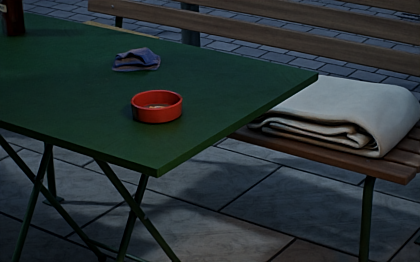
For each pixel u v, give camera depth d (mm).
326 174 3207
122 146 1765
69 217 2545
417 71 2502
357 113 2271
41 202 3071
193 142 1773
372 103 2338
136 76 2117
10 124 1886
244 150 3405
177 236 2845
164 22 2988
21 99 2006
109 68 2172
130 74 2130
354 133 2288
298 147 2348
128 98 1993
